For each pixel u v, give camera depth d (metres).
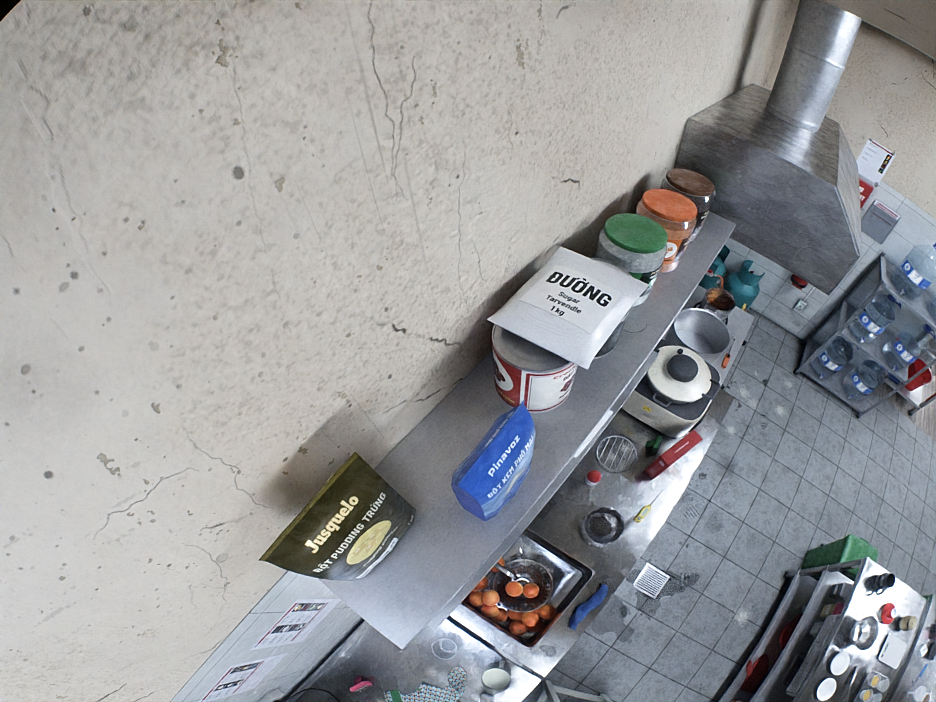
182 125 0.181
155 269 0.238
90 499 0.267
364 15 0.214
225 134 0.215
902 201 1.633
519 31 0.343
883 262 1.994
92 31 0.074
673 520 2.461
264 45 0.180
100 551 0.294
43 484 0.210
